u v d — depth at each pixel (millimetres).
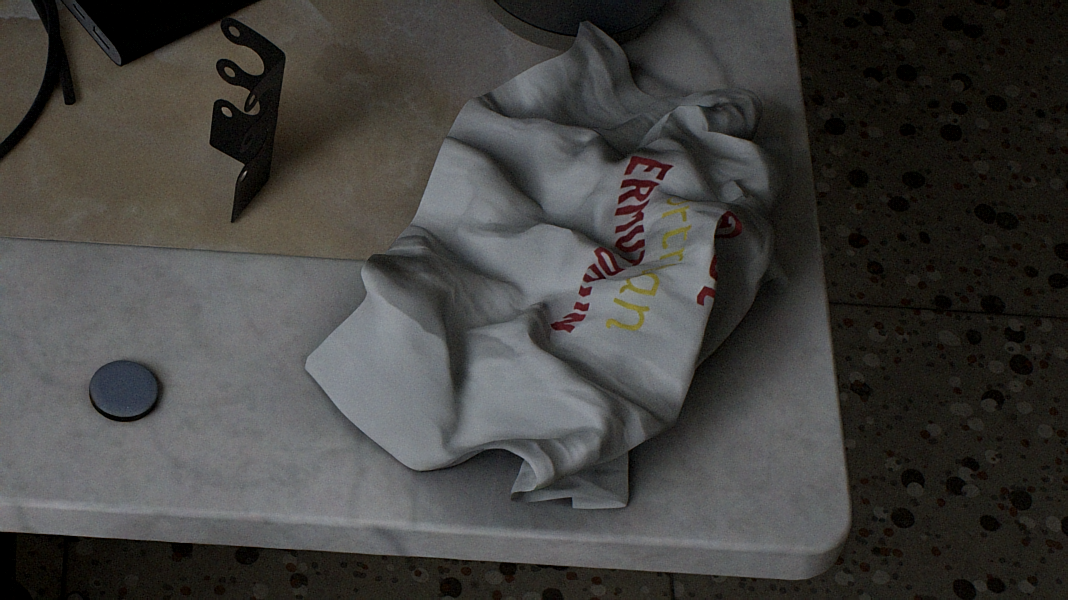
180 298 1102
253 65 1169
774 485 1070
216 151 1142
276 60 1082
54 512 1049
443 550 1062
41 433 1063
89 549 1904
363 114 1158
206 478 1056
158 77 1162
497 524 1053
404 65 1174
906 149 2145
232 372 1084
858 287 2068
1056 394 2026
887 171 2132
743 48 1192
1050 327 2059
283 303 1103
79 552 1902
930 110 2168
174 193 1129
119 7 1167
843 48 2198
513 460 1069
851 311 2056
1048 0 2241
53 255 1109
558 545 1056
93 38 1170
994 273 2084
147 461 1059
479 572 1912
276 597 1892
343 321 1100
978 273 2083
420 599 1898
